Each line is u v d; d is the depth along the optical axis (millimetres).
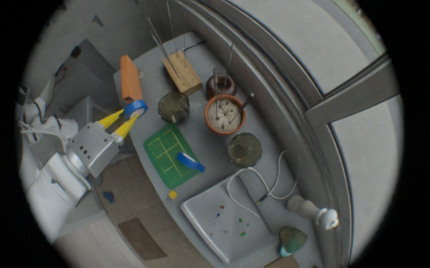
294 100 307
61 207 78
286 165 384
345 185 198
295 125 317
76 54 544
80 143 159
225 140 402
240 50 364
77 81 622
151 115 419
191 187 375
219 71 448
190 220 335
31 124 199
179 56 416
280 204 358
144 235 1052
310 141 289
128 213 1110
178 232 1082
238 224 349
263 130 407
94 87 809
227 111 337
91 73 680
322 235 295
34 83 368
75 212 662
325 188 276
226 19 369
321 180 285
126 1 591
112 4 528
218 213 358
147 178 1194
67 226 448
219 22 362
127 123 249
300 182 382
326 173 264
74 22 389
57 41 371
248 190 349
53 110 568
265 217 351
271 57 322
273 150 394
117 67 1225
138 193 1161
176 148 395
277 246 322
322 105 213
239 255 316
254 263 309
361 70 104
